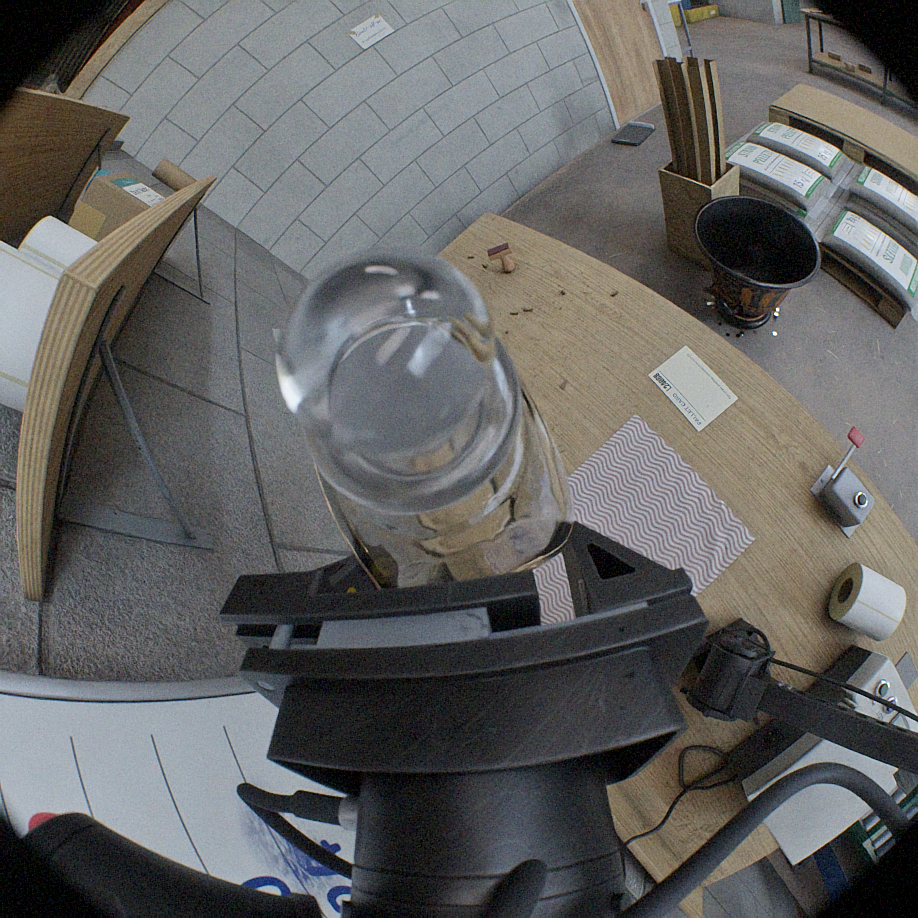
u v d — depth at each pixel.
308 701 0.059
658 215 1.565
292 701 0.059
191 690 0.151
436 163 1.706
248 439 0.475
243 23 0.560
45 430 0.081
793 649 0.333
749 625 0.348
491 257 0.757
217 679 0.173
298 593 0.083
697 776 0.336
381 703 0.058
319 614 0.076
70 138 0.149
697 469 0.495
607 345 0.631
